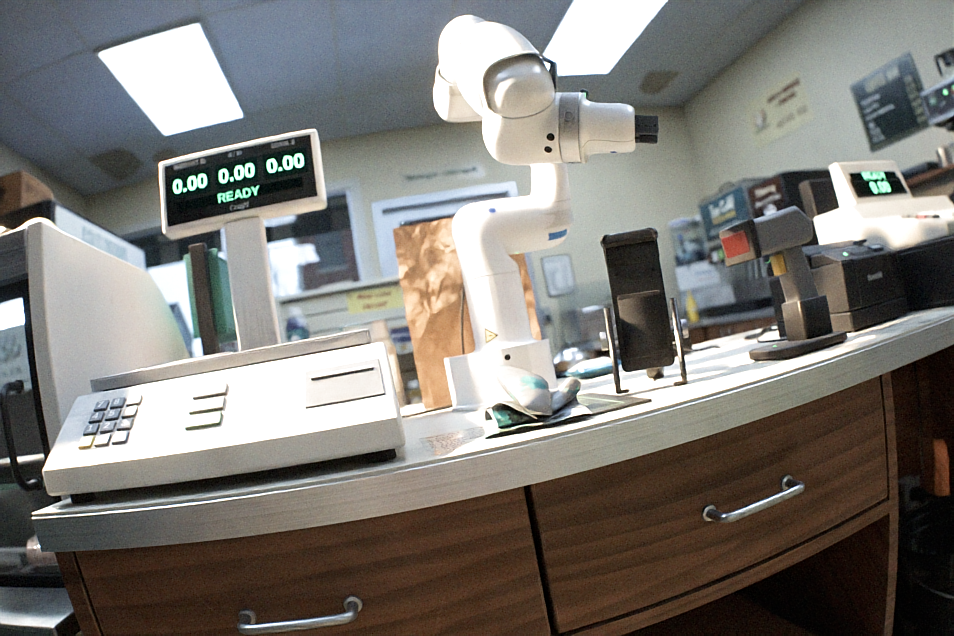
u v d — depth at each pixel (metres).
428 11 2.769
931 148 2.361
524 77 0.556
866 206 0.915
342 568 0.477
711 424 0.522
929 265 0.721
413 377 2.578
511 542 0.505
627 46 3.495
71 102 2.525
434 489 0.475
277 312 2.475
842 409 0.578
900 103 2.489
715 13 3.133
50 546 0.405
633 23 3.180
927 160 2.412
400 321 2.588
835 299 0.744
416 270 0.986
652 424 0.512
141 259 3.315
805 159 3.438
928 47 2.160
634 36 3.358
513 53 0.566
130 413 0.502
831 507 0.568
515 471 0.487
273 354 0.597
